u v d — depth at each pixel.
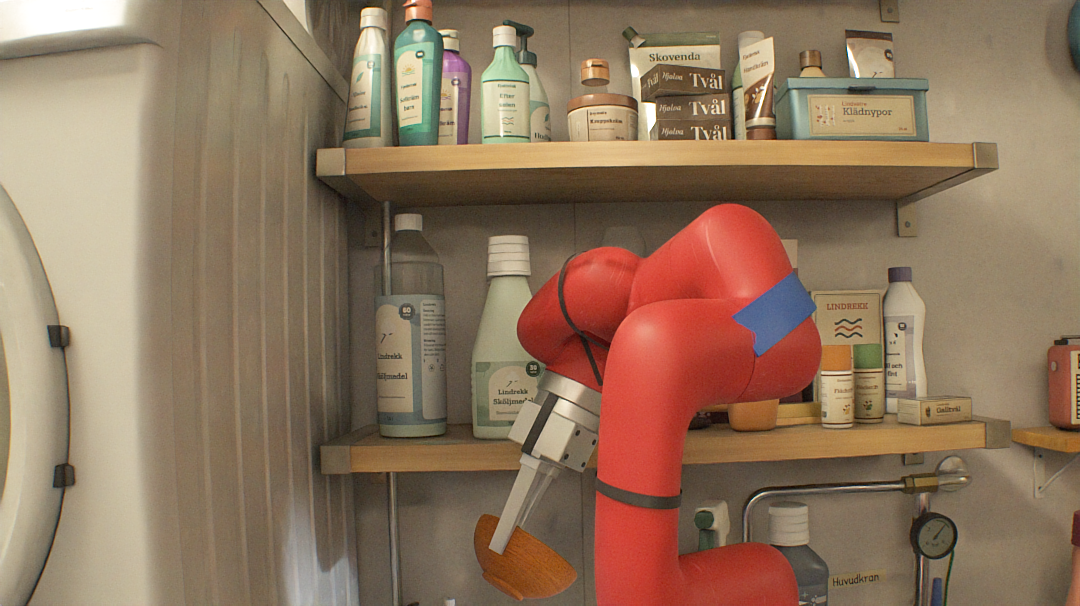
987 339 1.180
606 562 0.591
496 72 0.964
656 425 0.560
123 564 0.513
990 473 1.174
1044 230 1.188
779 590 0.631
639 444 0.565
